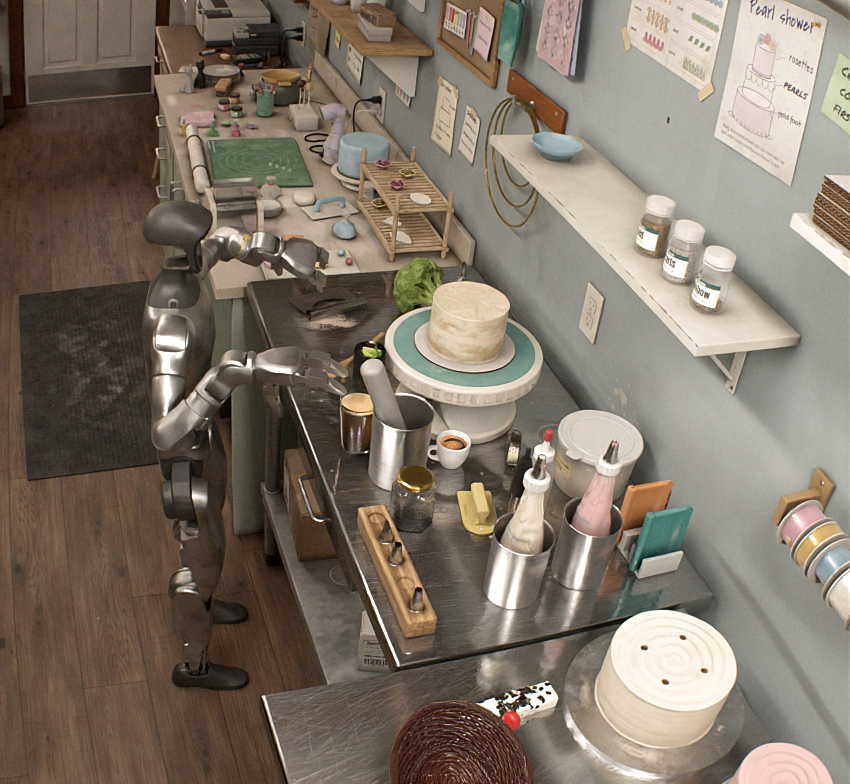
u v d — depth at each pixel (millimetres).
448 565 1735
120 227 4582
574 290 2185
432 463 1959
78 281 4143
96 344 3765
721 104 1587
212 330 2037
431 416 1855
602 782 1384
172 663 2586
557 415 2135
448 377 1920
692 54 1644
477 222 2656
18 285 4070
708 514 1775
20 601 2676
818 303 1431
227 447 3362
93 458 3223
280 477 2944
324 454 1946
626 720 1427
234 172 3072
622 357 2020
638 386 1972
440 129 2822
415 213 2894
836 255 1065
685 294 1537
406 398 1885
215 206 2574
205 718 2452
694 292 1492
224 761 2350
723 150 1608
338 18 3016
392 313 2401
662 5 1700
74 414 3397
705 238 1696
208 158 3172
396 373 1959
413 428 1917
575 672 1545
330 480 1885
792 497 1440
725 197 1623
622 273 1590
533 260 2362
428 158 2952
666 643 1483
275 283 2460
